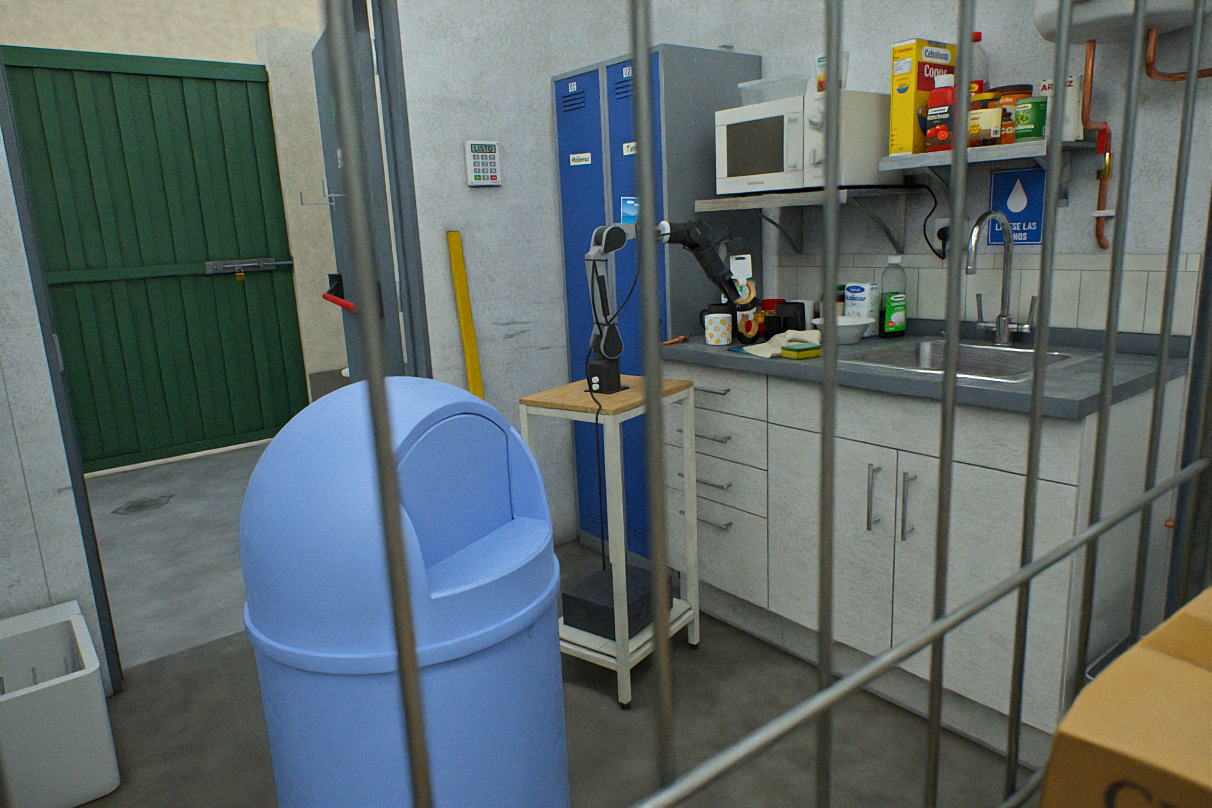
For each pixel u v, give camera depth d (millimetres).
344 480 1025
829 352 294
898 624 2002
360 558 1006
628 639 2129
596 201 2827
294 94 4913
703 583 2656
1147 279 1936
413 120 2665
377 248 2830
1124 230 441
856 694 2180
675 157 2544
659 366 242
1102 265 2008
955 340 347
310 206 5064
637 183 231
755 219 2810
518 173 2936
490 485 1230
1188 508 588
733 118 2391
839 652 2251
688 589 2407
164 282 4676
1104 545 1747
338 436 1061
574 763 1956
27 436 2135
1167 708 329
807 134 2198
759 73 2721
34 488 2161
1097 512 476
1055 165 382
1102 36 1757
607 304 2143
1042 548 1687
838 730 2032
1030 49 2060
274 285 5041
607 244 2092
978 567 1808
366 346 186
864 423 1980
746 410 2283
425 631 1037
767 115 2292
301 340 5201
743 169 2396
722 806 1789
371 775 1067
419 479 1090
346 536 1007
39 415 2145
